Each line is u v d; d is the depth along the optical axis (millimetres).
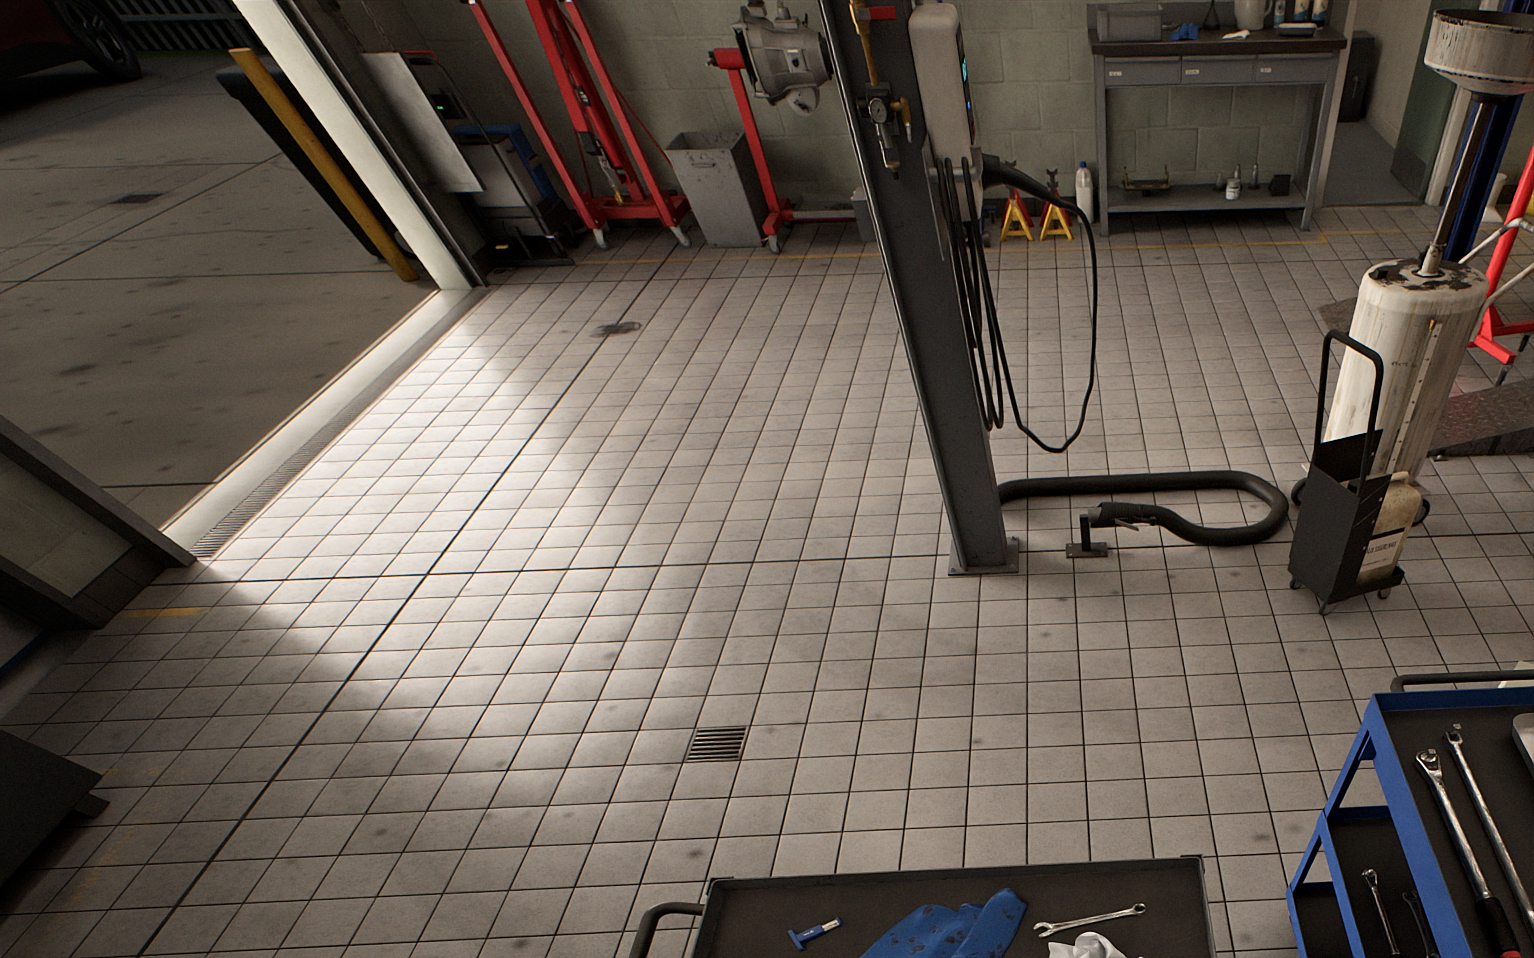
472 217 4621
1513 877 1040
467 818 2226
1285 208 5285
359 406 3717
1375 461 2724
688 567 2931
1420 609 2752
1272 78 4373
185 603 2825
